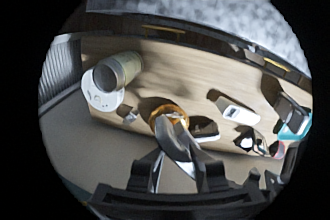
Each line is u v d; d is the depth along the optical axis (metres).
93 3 0.252
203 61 0.271
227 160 0.405
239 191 0.081
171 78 0.302
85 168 0.275
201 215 0.063
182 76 0.296
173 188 0.295
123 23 0.917
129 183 0.091
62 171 0.235
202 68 0.280
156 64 0.288
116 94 0.297
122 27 0.936
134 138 0.420
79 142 0.339
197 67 0.280
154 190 0.119
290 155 0.085
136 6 0.260
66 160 0.268
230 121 0.345
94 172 0.275
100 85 0.197
